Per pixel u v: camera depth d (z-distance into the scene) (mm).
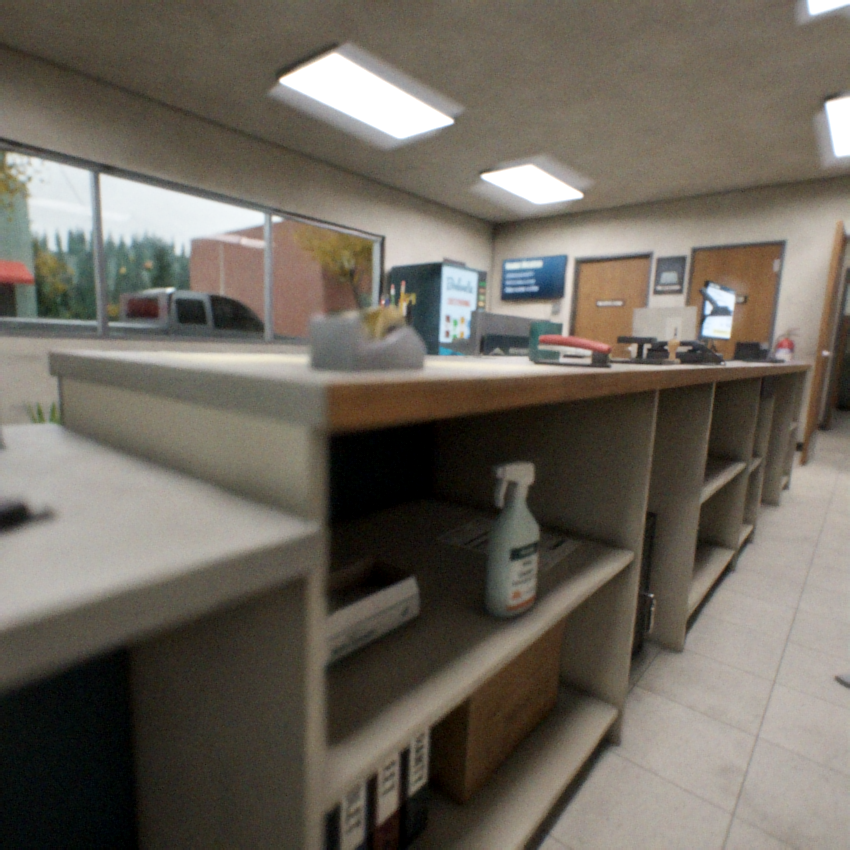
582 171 5220
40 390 3673
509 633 847
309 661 477
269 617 510
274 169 4819
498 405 620
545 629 890
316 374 493
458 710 977
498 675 1019
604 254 6601
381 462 1436
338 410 432
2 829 669
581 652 1332
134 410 670
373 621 798
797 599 2120
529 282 7215
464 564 1108
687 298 6037
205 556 368
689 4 2679
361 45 3154
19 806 680
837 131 4004
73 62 3483
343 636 753
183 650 643
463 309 5938
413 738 635
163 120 4054
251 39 3135
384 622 818
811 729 1379
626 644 1254
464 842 920
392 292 1304
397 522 1354
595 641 1304
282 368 575
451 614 900
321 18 2906
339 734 615
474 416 1475
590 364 1009
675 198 6009
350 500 1365
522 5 2733
